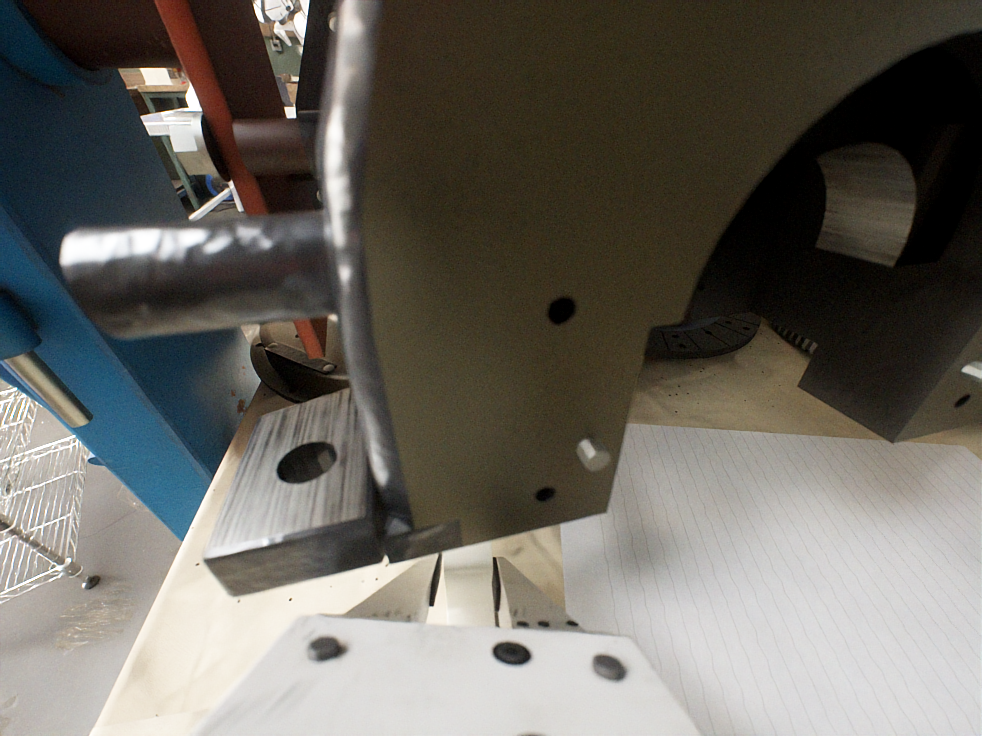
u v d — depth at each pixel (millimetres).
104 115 216
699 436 265
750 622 175
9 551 990
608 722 61
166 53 176
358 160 53
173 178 3607
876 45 57
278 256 65
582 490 98
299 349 300
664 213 63
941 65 98
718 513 219
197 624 175
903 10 55
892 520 216
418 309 62
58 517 964
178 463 249
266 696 60
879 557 199
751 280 205
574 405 81
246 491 94
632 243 65
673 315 75
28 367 173
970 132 91
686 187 62
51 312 178
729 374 320
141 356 215
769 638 170
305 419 117
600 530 211
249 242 64
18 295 171
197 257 62
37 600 899
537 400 78
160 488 259
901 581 189
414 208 53
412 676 68
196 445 254
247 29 182
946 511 220
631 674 73
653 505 223
